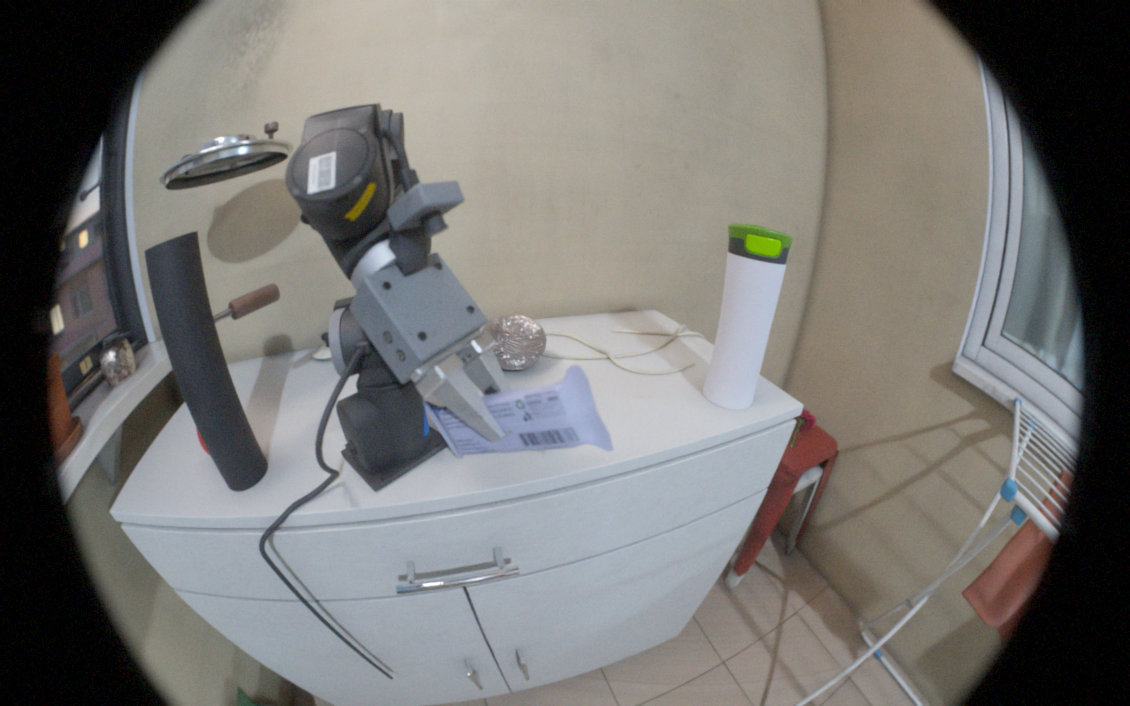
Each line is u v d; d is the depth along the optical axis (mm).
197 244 184
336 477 291
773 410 437
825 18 511
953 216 444
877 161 611
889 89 466
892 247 654
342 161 152
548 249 663
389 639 379
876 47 422
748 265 360
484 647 462
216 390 224
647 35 501
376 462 308
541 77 501
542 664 579
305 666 371
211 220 391
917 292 607
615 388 483
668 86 570
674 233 734
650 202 683
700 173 685
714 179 702
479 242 614
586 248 687
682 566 528
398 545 302
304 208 154
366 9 326
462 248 608
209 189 363
